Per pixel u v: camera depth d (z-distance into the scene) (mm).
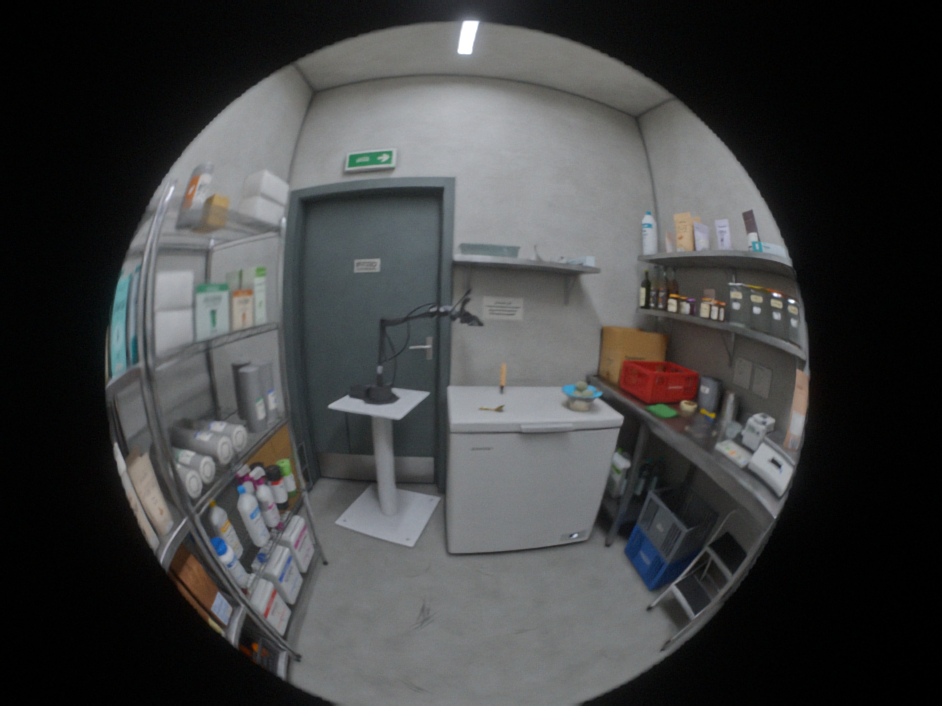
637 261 1869
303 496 1256
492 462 1417
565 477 1465
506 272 1860
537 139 1633
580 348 2000
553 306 1924
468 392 1753
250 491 954
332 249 1862
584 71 1079
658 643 664
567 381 2050
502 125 1599
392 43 882
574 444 1421
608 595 1169
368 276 1924
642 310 1791
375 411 1562
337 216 1808
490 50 1046
